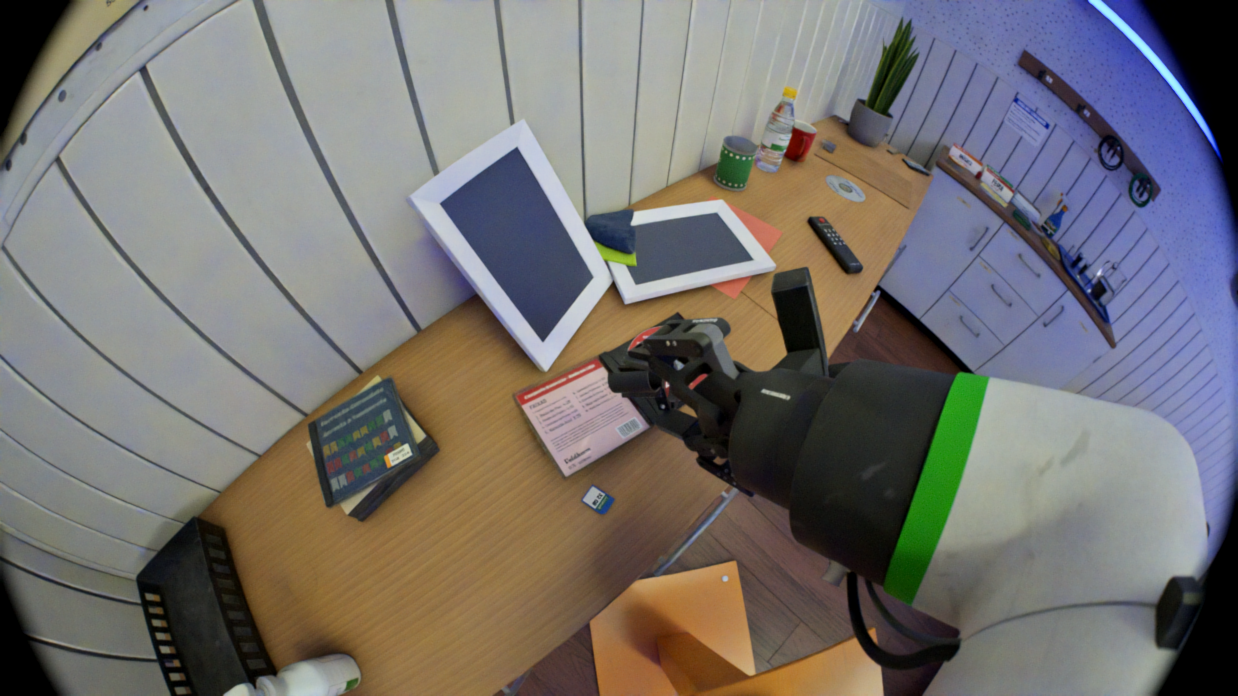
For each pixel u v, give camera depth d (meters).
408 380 0.485
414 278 0.468
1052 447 0.058
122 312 0.161
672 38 0.453
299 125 0.233
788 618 0.943
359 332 0.451
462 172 0.361
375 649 0.299
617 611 0.968
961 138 1.070
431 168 0.378
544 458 0.435
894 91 0.808
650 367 0.254
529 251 0.455
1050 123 0.621
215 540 0.324
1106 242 0.603
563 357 0.509
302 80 0.205
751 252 0.599
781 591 0.993
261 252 0.279
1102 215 0.574
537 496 0.411
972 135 1.012
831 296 0.584
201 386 0.286
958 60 0.833
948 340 1.398
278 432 0.425
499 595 0.350
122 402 0.188
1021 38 0.494
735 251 0.602
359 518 0.363
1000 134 0.883
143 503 0.242
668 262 0.582
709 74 0.567
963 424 0.088
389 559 0.360
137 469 0.225
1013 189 0.971
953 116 1.037
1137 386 0.583
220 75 0.140
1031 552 0.051
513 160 0.415
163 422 0.251
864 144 0.973
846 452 0.120
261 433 0.399
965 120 0.997
